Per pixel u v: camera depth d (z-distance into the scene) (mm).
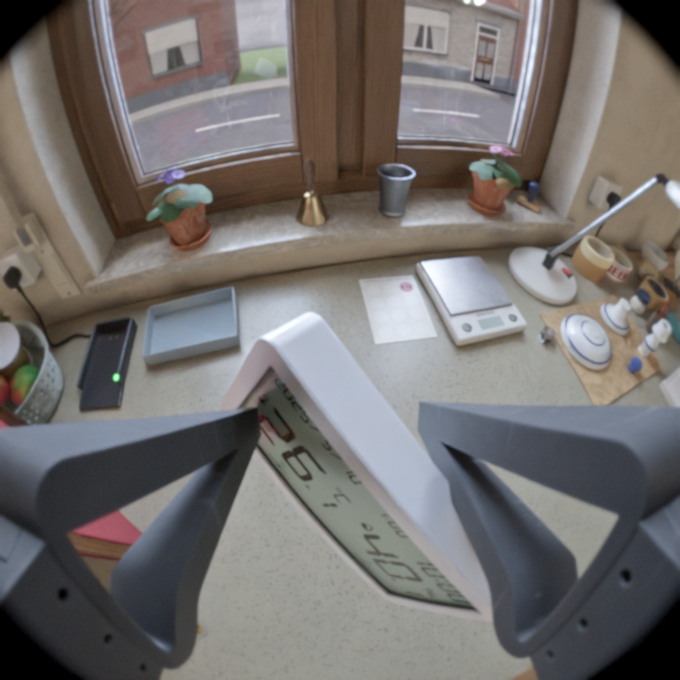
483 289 554
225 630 257
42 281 481
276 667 229
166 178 454
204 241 559
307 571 314
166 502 357
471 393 457
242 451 82
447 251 684
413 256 649
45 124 294
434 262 597
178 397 457
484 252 663
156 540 51
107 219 560
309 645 252
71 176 409
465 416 66
